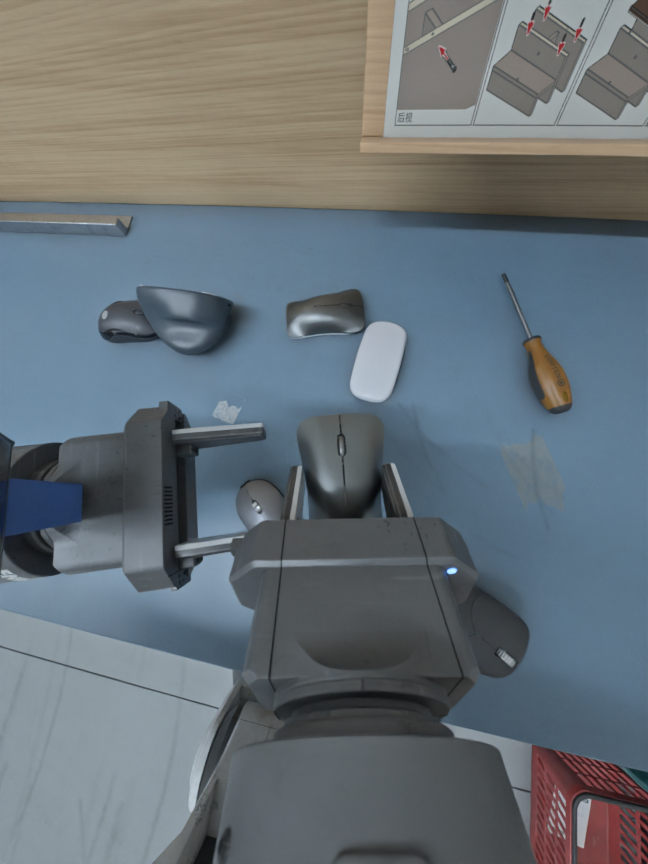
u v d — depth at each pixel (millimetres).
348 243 418
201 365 398
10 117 377
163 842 935
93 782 993
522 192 371
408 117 247
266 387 381
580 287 368
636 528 303
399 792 63
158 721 1015
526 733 275
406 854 56
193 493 220
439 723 88
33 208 501
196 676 1035
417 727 82
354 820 60
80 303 444
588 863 820
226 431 198
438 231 408
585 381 342
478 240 398
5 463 129
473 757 72
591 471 320
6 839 980
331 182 397
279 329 399
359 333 385
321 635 104
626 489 312
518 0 191
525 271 381
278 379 382
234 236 442
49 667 1091
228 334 405
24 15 283
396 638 103
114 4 268
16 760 1032
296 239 429
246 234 441
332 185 400
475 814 64
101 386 407
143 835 945
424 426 349
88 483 173
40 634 1121
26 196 495
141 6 267
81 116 364
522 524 315
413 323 380
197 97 328
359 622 108
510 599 301
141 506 170
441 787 65
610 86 213
